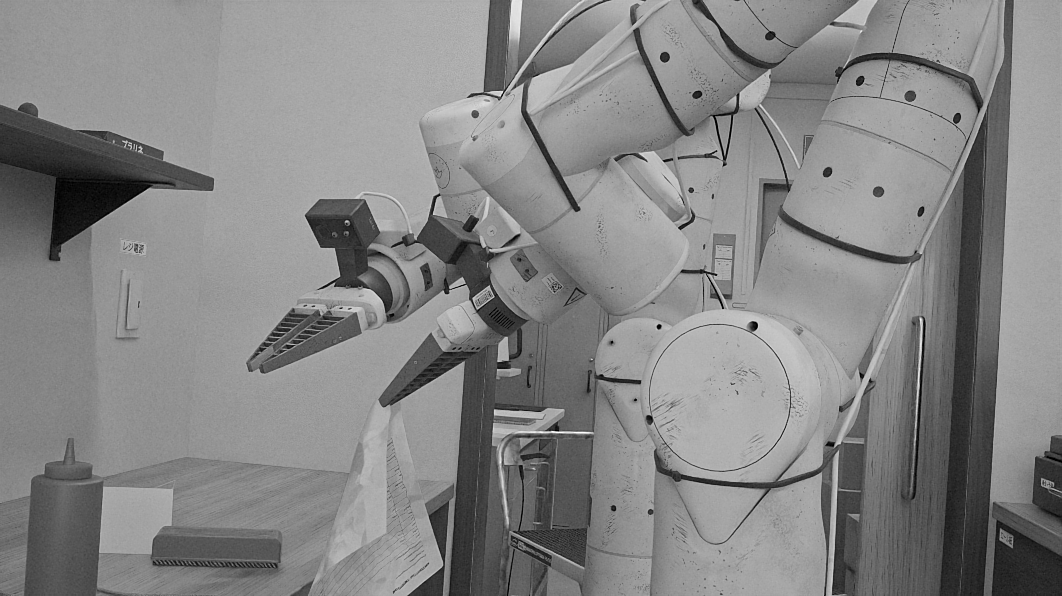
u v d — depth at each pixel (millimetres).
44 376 1516
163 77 1813
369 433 1072
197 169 1967
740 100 1281
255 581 1114
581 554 2301
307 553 1262
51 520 774
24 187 1440
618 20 4441
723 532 662
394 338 1946
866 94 710
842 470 3773
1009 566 1671
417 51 1962
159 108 1806
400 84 1964
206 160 2003
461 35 1950
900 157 699
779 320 695
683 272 1340
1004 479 1772
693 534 675
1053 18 1790
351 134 1975
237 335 1993
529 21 4544
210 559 1158
